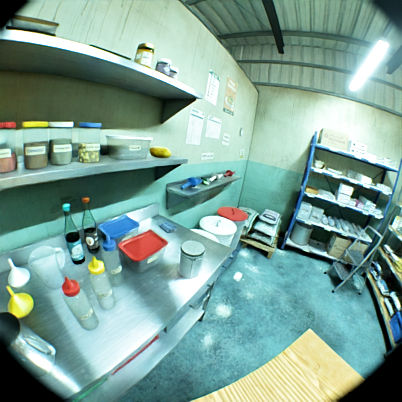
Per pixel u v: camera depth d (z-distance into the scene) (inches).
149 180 41.73
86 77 19.18
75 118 21.65
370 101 60.40
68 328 11.55
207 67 46.87
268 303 52.96
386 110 54.43
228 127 72.72
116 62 15.34
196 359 30.76
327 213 87.86
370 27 30.51
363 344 24.95
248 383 7.20
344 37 48.14
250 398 5.82
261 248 84.44
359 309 41.29
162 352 27.06
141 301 19.37
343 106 70.89
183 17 30.50
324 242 90.47
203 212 74.63
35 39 6.69
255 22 66.42
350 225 79.36
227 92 62.77
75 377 6.49
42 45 7.71
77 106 21.17
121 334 13.64
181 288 23.32
